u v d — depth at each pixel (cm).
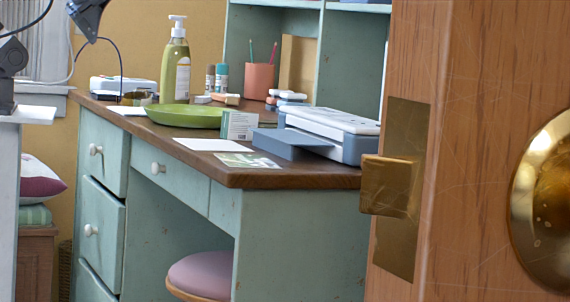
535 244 32.0
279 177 156.5
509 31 31.1
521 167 31.8
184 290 202.8
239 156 169.7
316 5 228.7
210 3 309.9
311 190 160.6
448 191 31.1
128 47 302.3
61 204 301.9
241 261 157.8
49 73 293.4
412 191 31.7
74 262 273.6
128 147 220.2
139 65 304.4
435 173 30.8
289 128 191.0
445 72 30.4
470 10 30.4
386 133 33.2
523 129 31.9
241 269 158.1
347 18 226.9
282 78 296.8
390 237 32.8
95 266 240.8
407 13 32.2
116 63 301.7
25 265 257.4
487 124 31.3
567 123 32.0
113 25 299.7
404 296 32.1
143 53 304.3
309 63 279.4
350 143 166.5
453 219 31.3
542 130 31.9
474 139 31.2
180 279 204.0
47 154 298.1
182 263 210.0
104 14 298.2
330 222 162.7
